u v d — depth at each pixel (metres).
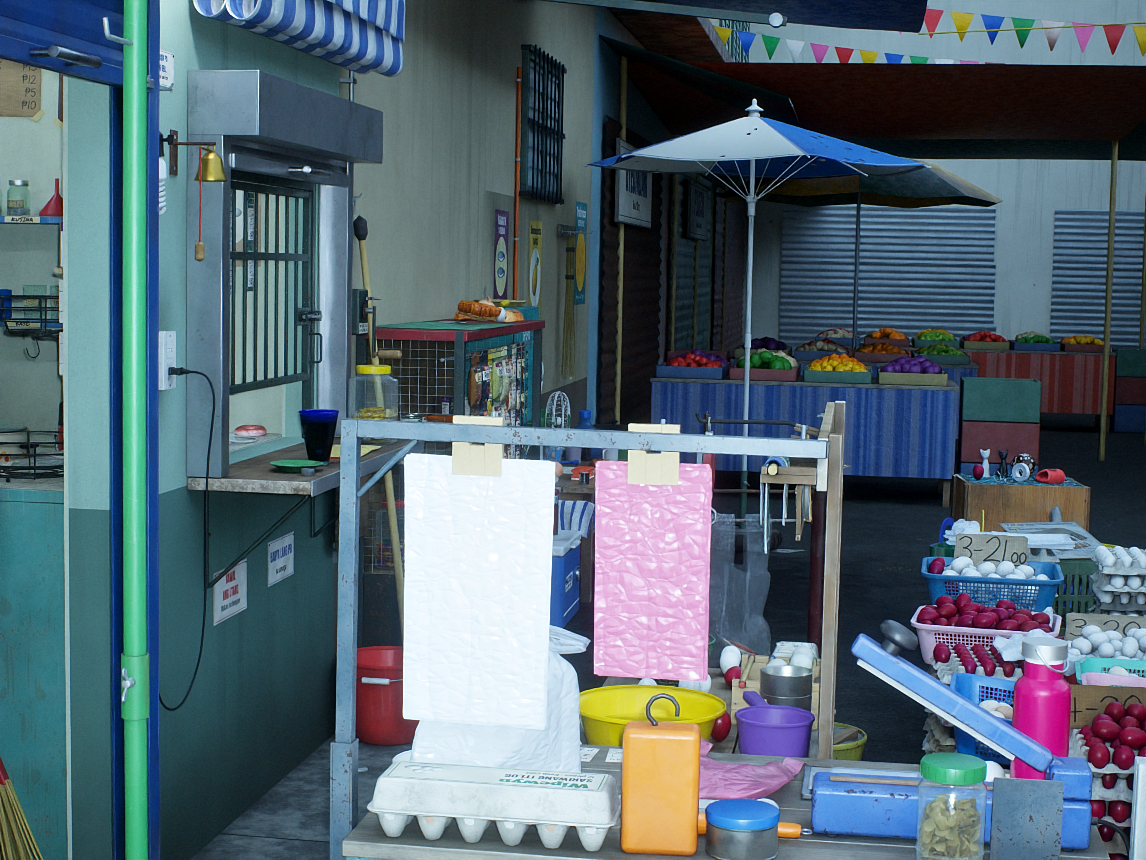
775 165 9.696
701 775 2.276
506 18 7.667
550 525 2.129
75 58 3.143
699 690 3.626
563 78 8.851
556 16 8.897
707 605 2.117
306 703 5.155
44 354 5.374
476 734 2.215
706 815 2.098
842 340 16.914
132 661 1.937
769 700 3.302
